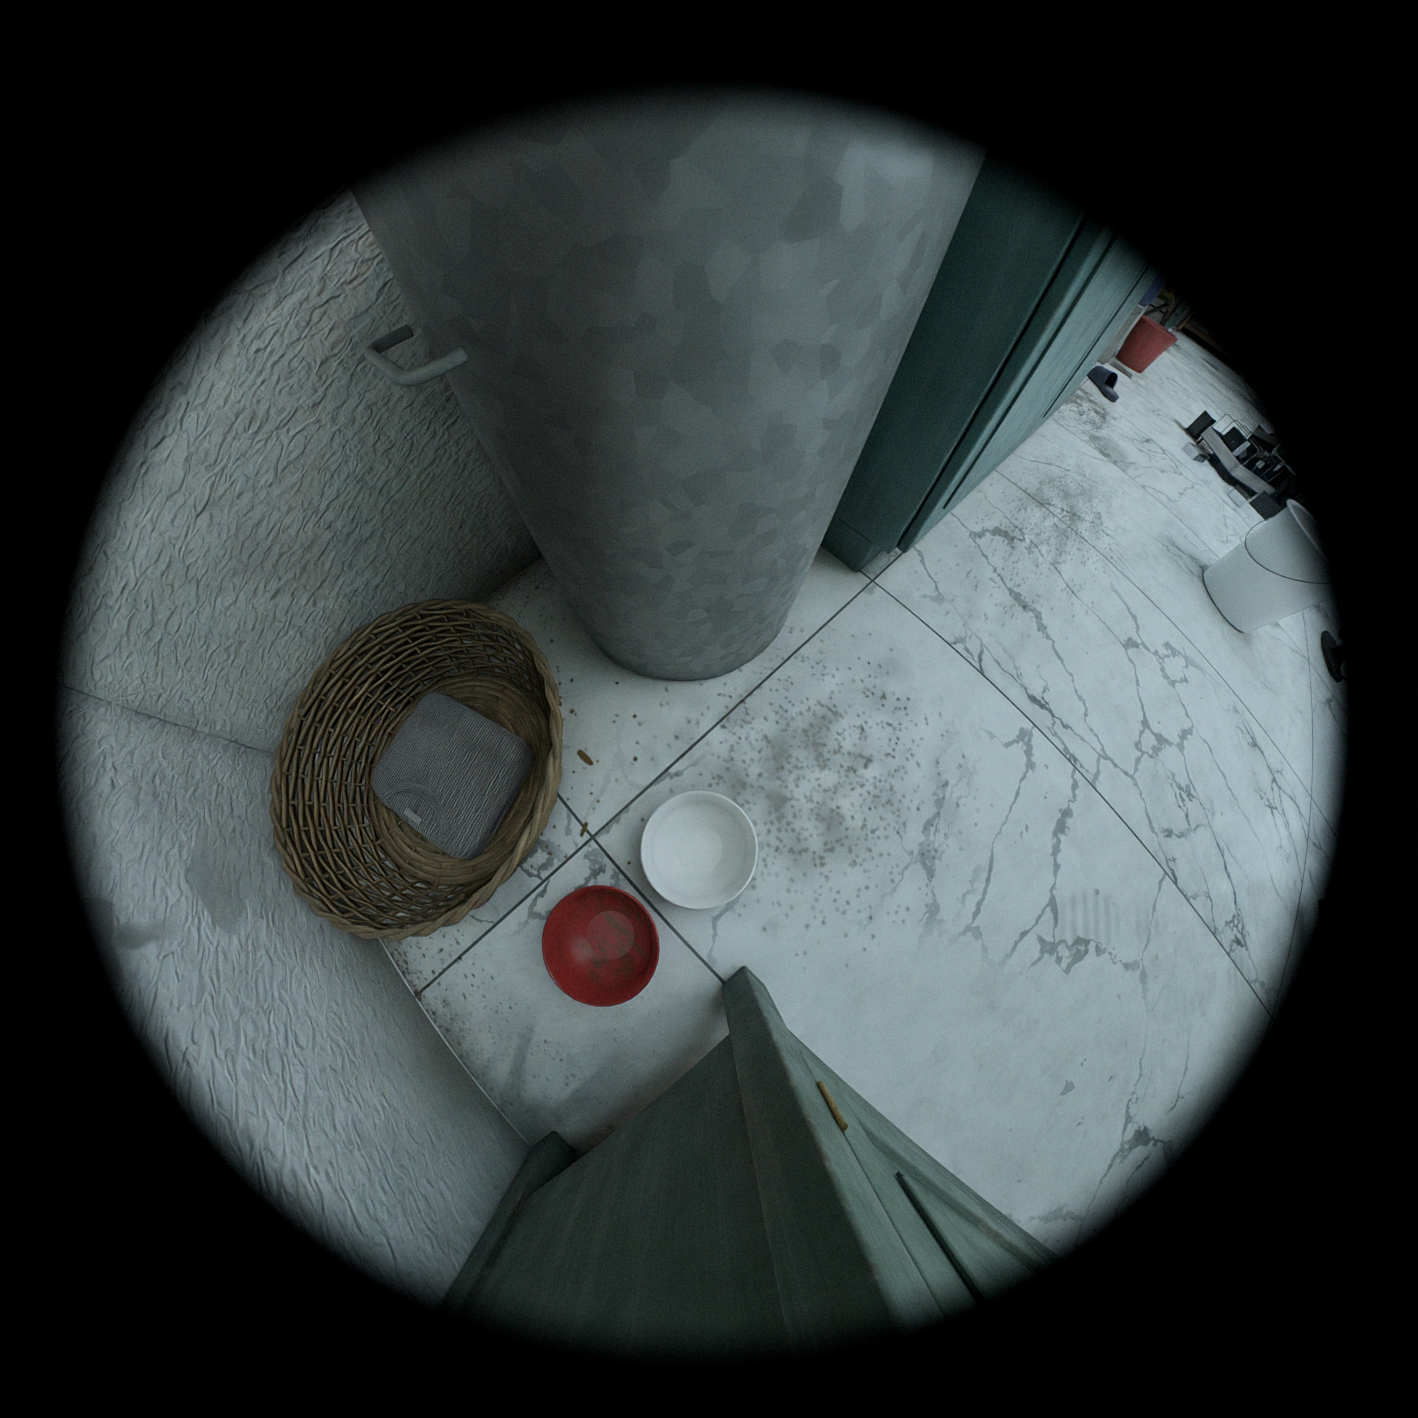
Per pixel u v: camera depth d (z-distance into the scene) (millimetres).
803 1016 380
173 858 217
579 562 301
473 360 147
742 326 126
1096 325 313
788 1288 70
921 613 562
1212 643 573
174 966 167
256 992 217
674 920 417
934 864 436
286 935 284
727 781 472
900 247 105
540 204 79
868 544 526
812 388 163
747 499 228
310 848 342
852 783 472
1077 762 480
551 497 233
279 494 259
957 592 579
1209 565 668
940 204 92
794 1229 91
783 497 237
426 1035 345
